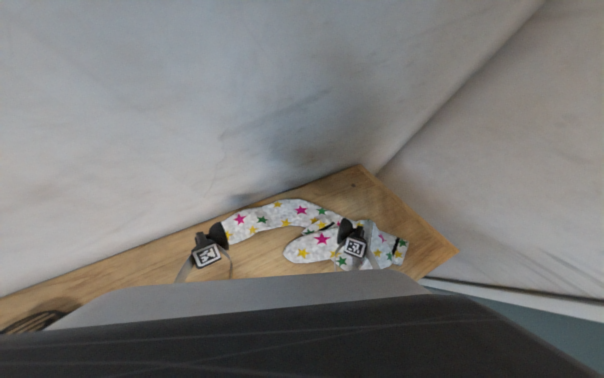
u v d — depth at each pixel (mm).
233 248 280
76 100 92
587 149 220
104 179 141
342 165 357
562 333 384
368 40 135
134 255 264
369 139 302
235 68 112
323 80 150
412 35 149
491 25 182
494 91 254
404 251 293
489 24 179
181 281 113
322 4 102
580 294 314
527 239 331
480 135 297
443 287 615
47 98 86
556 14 186
